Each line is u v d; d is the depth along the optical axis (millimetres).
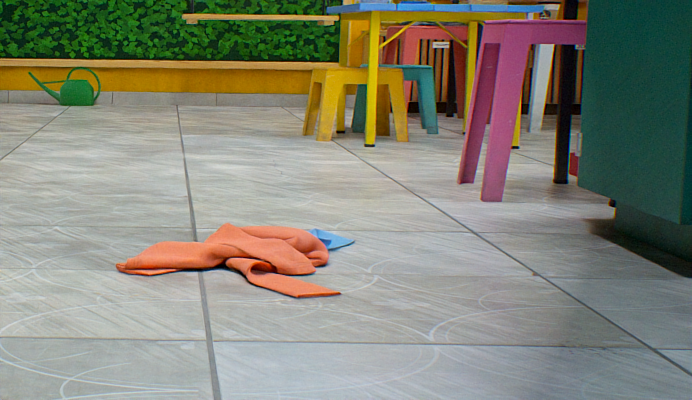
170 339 1603
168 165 3686
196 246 2076
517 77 2951
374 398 1351
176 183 3253
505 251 2290
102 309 1766
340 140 4632
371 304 1820
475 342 1602
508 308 1804
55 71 6718
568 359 1524
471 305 1821
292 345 1577
